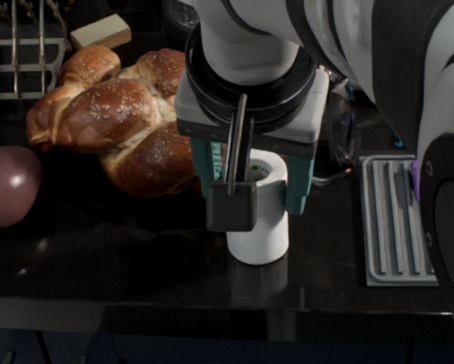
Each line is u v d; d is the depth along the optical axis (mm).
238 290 660
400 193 713
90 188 739
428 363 713
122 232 704
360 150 753
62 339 733
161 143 679
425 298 645
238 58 458
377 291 652
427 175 175
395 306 642
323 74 522
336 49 249
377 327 651
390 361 715
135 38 875
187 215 713
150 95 720
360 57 232
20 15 914
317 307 646
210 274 671
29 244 701
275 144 535
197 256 684
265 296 655
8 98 798
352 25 229
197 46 500
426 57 199
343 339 665
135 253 689
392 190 711
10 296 667
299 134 516
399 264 660
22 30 896
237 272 671
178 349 728
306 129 510
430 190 175
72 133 711
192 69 488
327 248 682
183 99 518
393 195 708
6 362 744
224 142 547
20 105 816
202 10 410
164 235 700
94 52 761
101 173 750
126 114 701
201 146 581
